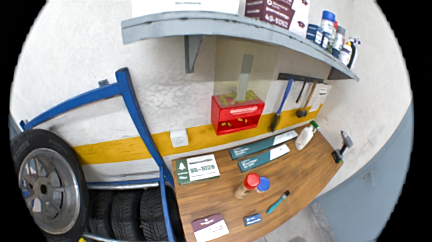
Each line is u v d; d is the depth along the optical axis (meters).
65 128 0.324
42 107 0.183
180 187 0.603
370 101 0.387
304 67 0.542
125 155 0.594
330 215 0.694
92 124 0.393
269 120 0.774
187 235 0.406
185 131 0.576
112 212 0.499
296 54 0.470
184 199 0.552
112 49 0.261
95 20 0.167
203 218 0.442
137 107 0.403
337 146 0.791
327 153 0.761
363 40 0.272
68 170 0.320
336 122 0.799
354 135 0.588
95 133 0.428
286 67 0.513
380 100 0.276
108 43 0.242
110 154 0.550
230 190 0.603
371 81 0.337
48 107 0.211
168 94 0.447
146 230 0.484
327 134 0.922
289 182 0.616
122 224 0.459
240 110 0.472
